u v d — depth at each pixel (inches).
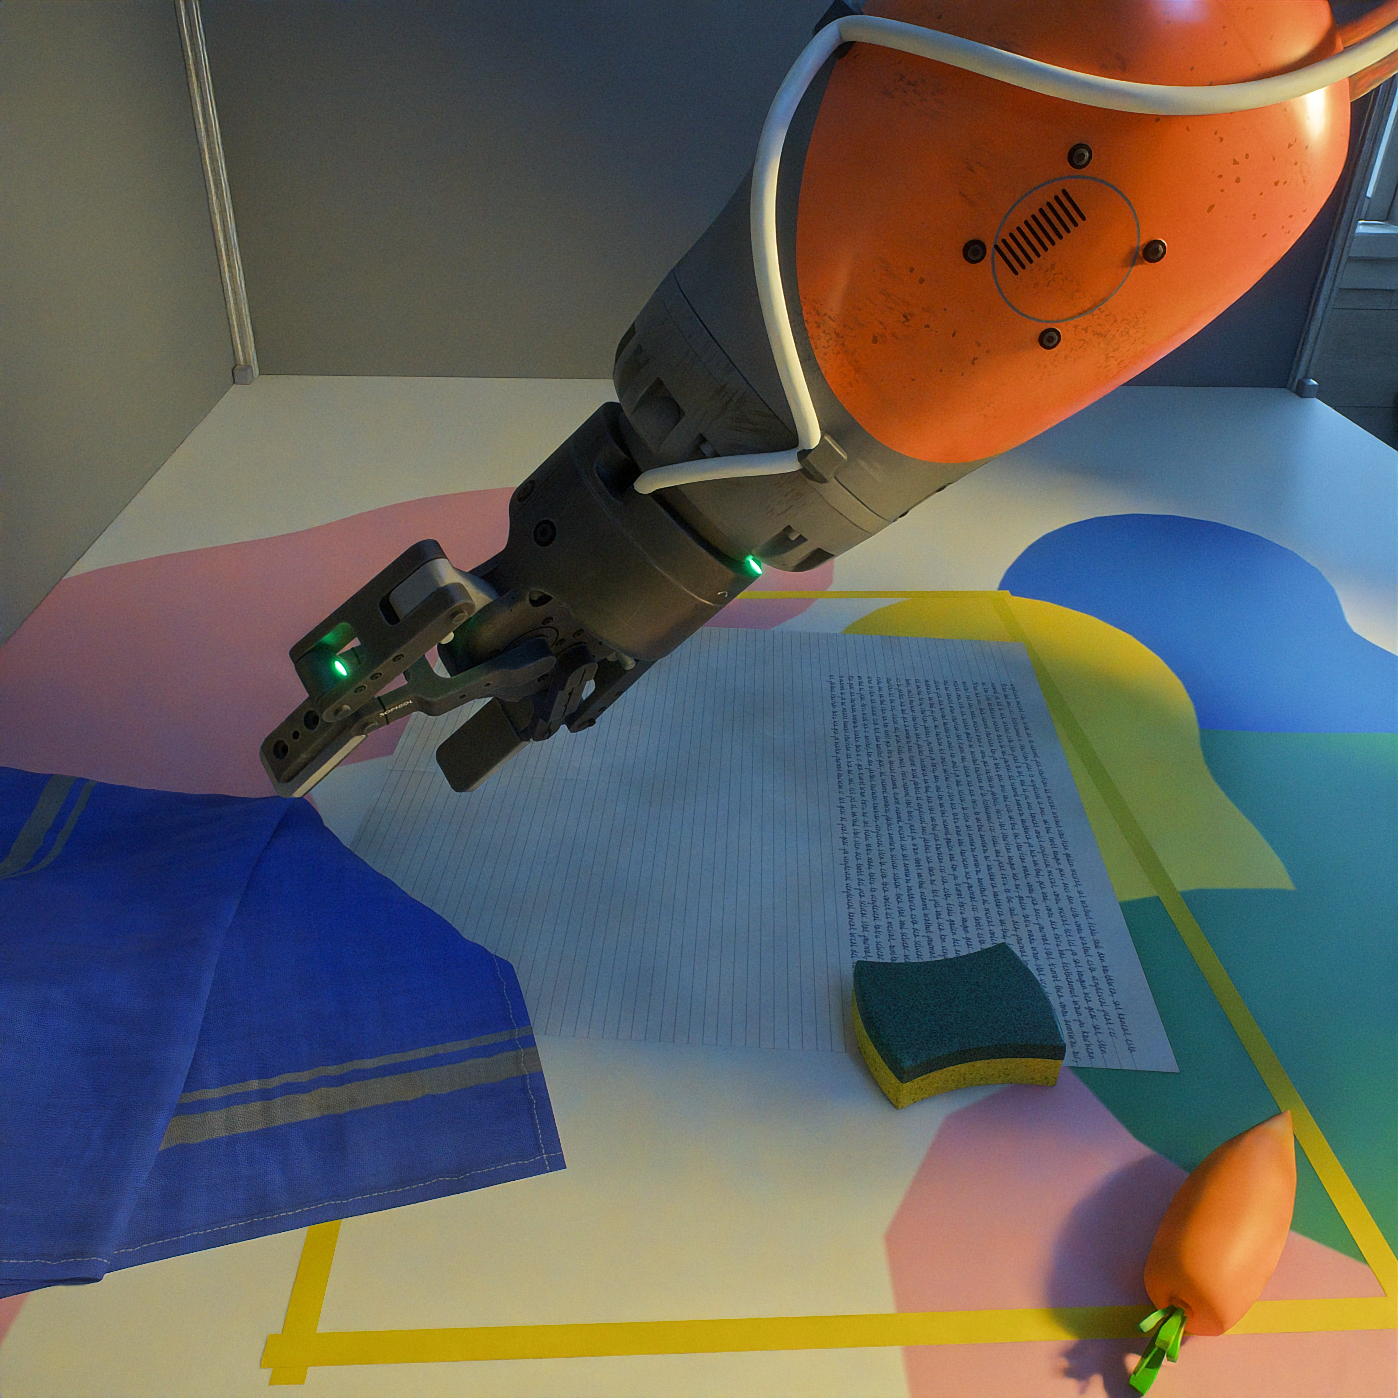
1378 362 97.35
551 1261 19.16
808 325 12.70
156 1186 20.03
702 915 26.08
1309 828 29.40
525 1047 22.77
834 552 14.77
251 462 47.60
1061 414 13.57
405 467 47.63
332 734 15.29
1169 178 11.44
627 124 52.31
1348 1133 21.73
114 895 24.30
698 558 14.53
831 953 25.21
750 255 13.02
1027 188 11.54
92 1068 21.81
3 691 32.89
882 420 13.03
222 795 28.12
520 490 15.36
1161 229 11.70
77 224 39.82
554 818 28.82
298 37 49.94
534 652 15.64
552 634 15.99
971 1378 17.78
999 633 37.40
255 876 25.04
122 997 22.45
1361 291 94.27
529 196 53.60
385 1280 18.81
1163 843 28.73
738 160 53.30
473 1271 18.98
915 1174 20.73
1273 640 37.54
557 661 16.70
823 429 13.13
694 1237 19.59
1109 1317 18.63
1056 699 34.15
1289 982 24.92
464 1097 21.76
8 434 35.33
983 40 11.39
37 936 23.14
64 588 38.10
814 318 12.65
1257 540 44.04
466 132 52.13
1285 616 38.96
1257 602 39.75
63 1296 18.44
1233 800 30.29
